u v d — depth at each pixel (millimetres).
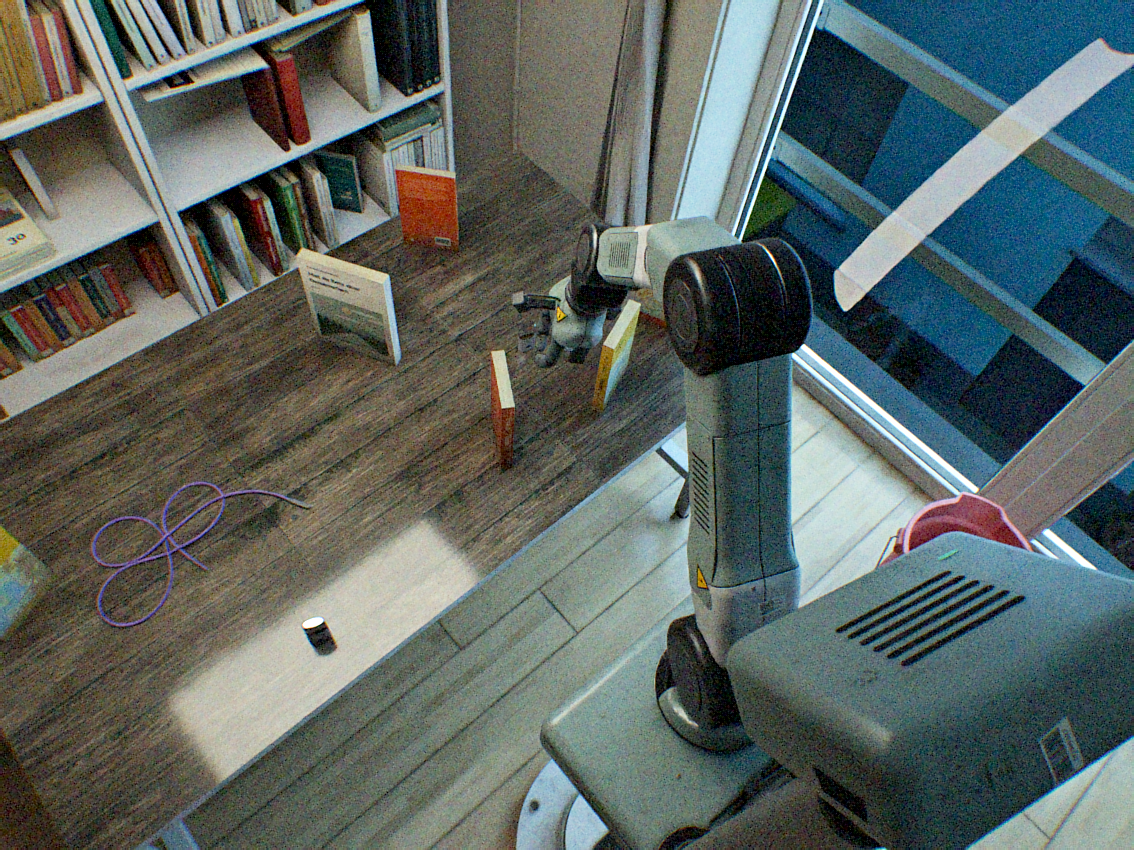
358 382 1646
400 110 2091
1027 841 1976
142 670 1329
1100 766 2082
